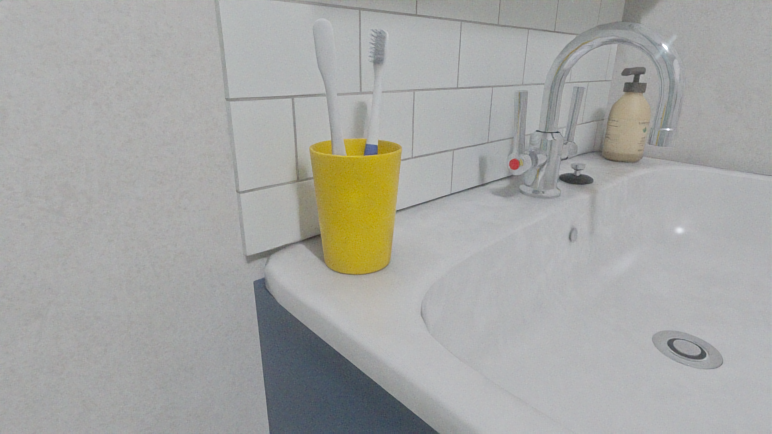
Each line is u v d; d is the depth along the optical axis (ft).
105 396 1.063
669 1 2.447
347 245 1.090
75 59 0.860
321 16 1.187
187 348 1.183
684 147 2.549
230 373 1.301
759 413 1.281
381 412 0.901
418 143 1.594
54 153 0.874
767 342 1.613
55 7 0.820
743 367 1.478
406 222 1.500
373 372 0.853
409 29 1.423
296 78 1.181
